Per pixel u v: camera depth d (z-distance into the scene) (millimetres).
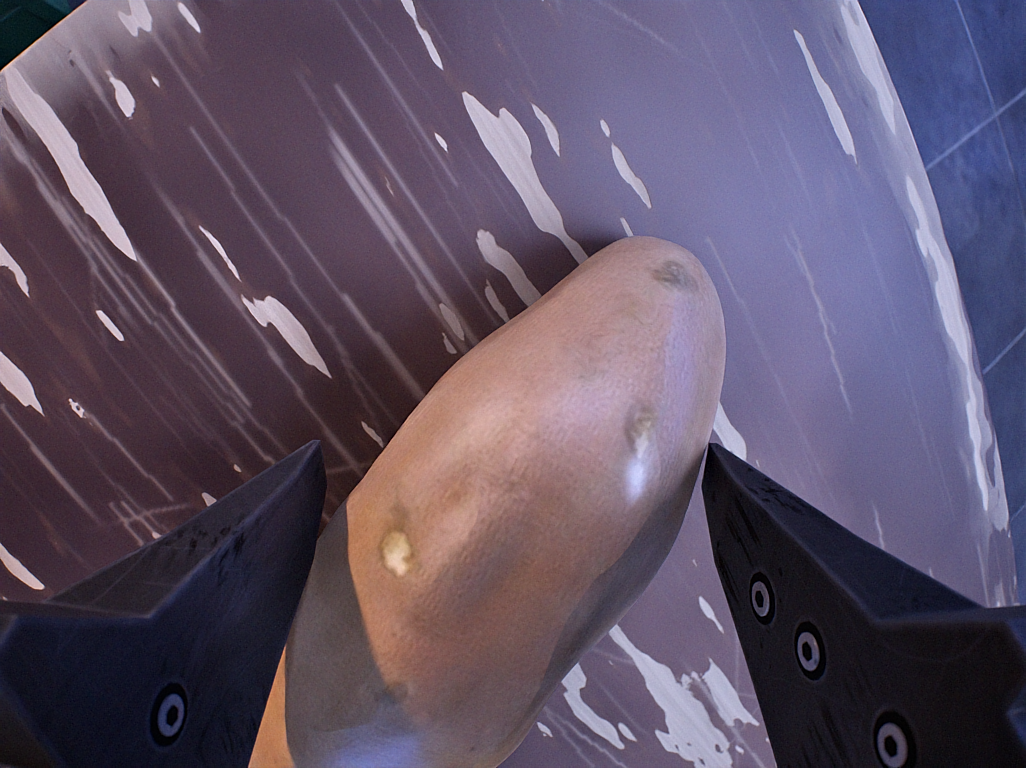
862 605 75
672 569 178
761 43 142
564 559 105
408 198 133
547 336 113
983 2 1088
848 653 77
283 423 139
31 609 58
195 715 79
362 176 129
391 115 127
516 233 141
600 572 106
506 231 140
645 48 136
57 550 132
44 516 129
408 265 137
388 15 121
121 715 64
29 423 123
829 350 172
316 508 120
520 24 128
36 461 126
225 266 127
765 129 149
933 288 177
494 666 107
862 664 74
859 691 74
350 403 142
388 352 141
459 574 103
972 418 197
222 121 119
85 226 117
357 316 137
